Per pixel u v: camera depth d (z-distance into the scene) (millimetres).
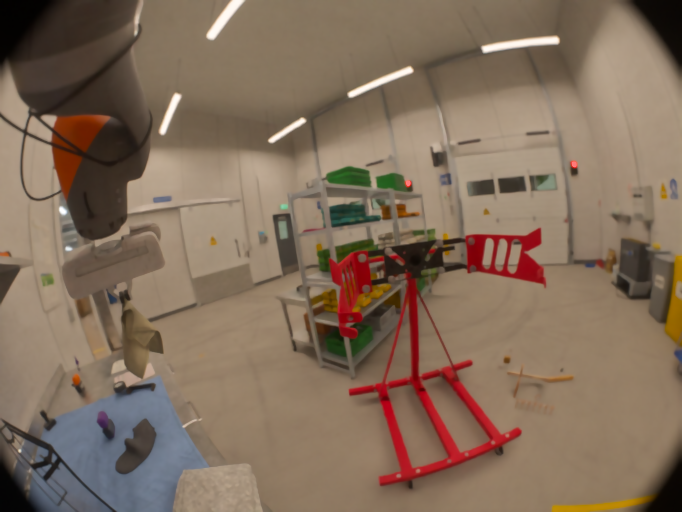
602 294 1868
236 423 1396
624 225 1879
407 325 2757
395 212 2619
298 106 6064
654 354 573
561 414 814
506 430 932
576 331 1506
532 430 833
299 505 740
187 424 445
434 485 754
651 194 1012
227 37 2529
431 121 4701
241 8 1934
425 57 3906
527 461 655
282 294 2436
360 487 840
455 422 1158
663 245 888
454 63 3791
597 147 2279
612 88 1076
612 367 847
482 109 3850
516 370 1420
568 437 633
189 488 230
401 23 2773
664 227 839
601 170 2374
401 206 3244
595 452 417
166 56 2322
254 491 265
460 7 2052
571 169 2931
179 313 4582
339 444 1182
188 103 4188
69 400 367
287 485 874
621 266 1767
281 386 1885
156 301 4234
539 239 782
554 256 3586
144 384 568
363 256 1151
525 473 592
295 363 2271
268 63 3700
